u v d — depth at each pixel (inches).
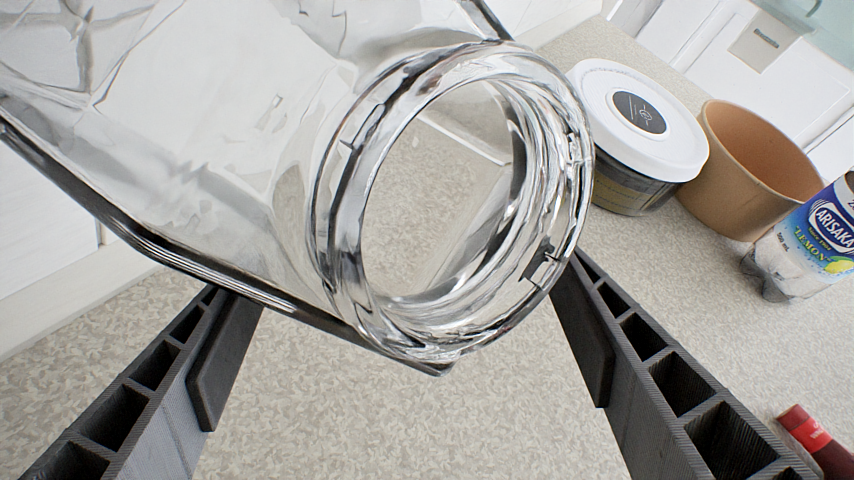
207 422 3.08
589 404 14.30
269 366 11.69
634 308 3.24
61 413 9.74
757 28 25.57
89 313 10.96
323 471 10.81
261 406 11.12
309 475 10.66
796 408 16.07
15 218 8.53
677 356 2.84
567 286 3.62
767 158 24.32
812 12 24.76
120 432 2.81
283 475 10.49
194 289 12.11
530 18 23.39
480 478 11.94
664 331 3.02
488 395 13.31
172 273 12.15
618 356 2.95
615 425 3.06
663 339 2.95
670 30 58.48
